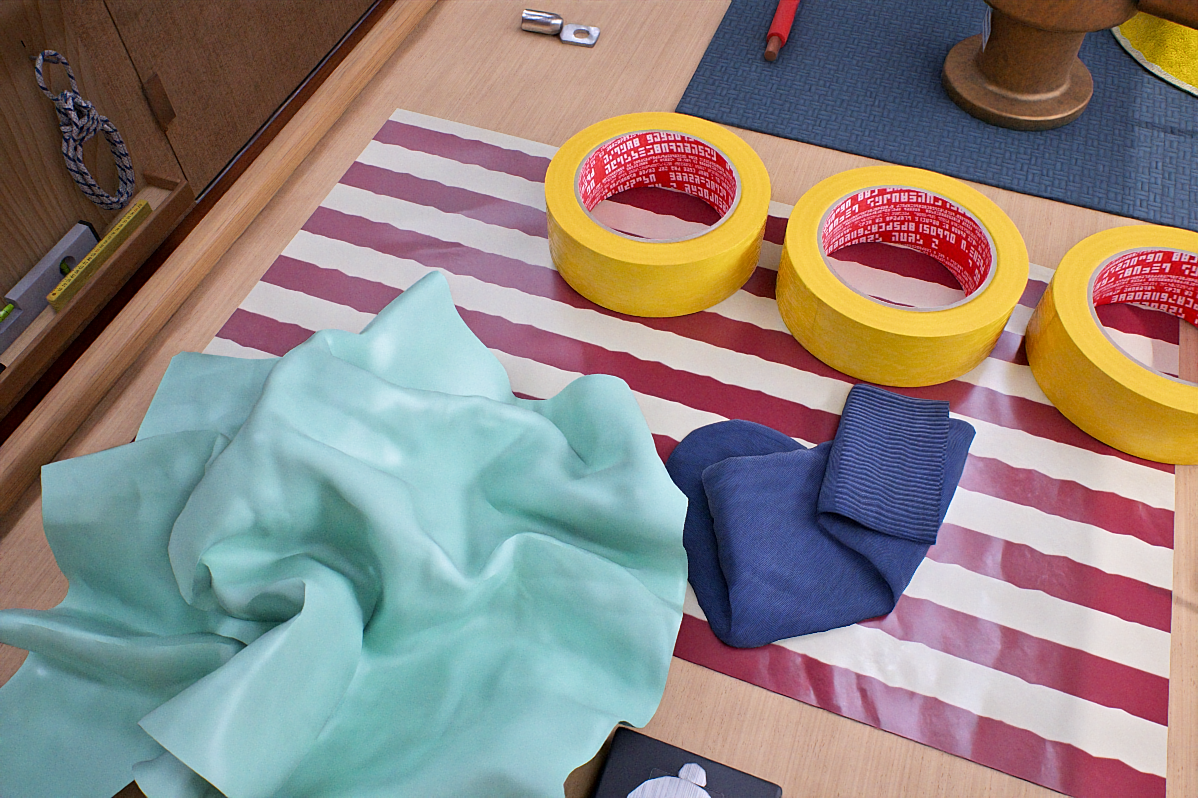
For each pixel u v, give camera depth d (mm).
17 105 1373
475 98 563
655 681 339
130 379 442
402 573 325
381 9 2195
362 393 338
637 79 574
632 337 455
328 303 468
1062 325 412
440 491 354
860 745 344
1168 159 526
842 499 385
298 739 300
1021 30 515
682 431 423
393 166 527
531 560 355
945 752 343
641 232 496
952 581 381
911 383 434
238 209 486
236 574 322
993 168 522
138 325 441
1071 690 355
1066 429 423
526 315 463
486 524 371
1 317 1423
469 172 524
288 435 309
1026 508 400
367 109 557
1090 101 556
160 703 350
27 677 356
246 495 307
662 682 339
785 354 449
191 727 264
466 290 473
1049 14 481
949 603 375
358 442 335
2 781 317
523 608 362
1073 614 372
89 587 363
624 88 568
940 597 377
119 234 1543
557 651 356
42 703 349
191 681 340
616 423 375
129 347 438
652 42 596
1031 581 381
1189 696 354
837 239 480
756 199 458
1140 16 586
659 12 615
